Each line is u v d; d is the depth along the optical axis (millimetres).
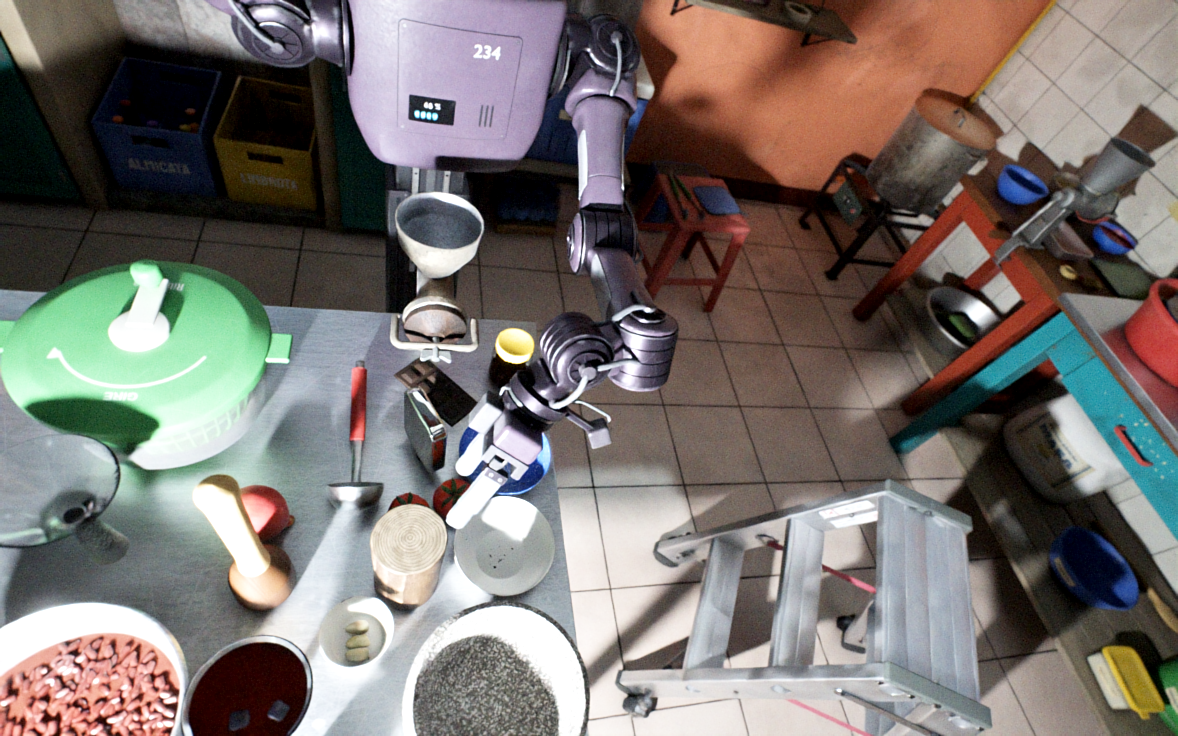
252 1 698
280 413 856
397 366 955
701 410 2261
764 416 2330
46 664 594
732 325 2591
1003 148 2741
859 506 1325
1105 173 1831
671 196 2244
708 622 1481
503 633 693
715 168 3013
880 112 2882
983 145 2490
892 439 2416
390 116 846
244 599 666
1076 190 1909
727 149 2928
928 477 2376
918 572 1173
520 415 607
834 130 2929
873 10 2463
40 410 629
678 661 1491
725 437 2216
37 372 643
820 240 3179
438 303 822
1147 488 1579
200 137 1965
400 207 809
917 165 2581
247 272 2071
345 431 867
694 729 1600
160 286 726
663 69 2540
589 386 607
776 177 3120
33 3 1612
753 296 2748
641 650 1683
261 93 2242
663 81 2585
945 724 1063
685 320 2529
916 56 2664
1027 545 1991
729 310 2644
